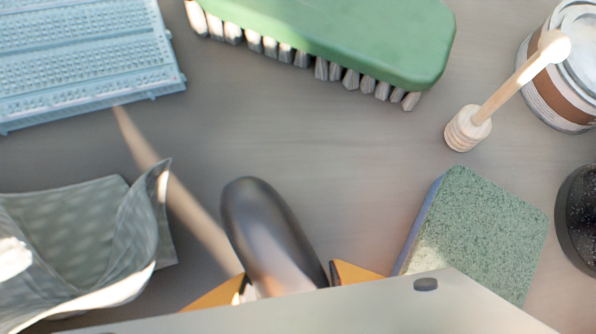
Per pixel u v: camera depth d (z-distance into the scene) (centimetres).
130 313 12.9
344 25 16.0
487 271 19.3
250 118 16.4
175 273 14.0
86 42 12.5
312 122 18.1
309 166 17.8
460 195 19.0
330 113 18.6
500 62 25.0
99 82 12.5
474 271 18.9
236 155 15.9
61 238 11.2
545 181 25.9
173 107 14.6
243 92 16.3
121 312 12.7
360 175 19.2
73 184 12.2
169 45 14.6
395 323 7.1
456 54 23.3
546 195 25.8
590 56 23.8
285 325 6.8
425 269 17.5
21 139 11.3
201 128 15.2
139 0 13.5
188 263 14.4
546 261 25.1
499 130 24.4
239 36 15.9
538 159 25.8
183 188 14.6
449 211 18.6
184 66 14.9
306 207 17.5
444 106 22.4
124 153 13.4
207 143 15.3
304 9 15.0
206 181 15.1
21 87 11.0
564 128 26.8
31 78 11.2
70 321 11.7
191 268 14.4
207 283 14.7
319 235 17.7
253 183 12.9
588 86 22.9
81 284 11.3
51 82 11.5
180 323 6.5
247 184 12.7
